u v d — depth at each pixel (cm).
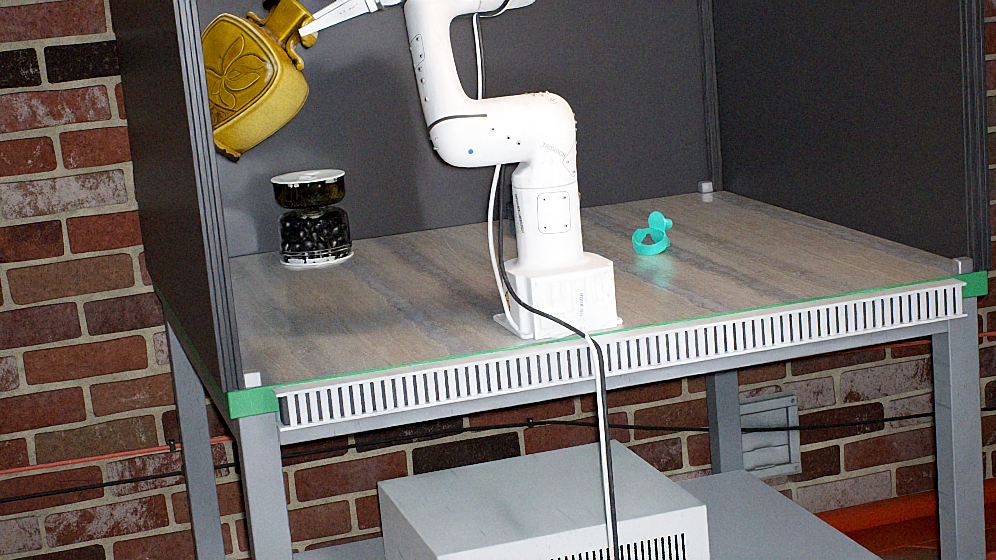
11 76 279.3
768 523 279.9
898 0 235.5
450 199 288.8
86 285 288.4
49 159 283.4
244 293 251.0
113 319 290.9
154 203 245.8
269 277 260.9
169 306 253.4
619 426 320.2
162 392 295.4
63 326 288.6
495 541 234.6
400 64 282.4
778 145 277.5
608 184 296.4
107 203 287.4
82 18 281.2
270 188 279.7
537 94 210.8
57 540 294.4
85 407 292.4
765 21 275.6
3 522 291.2
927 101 232.0
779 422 330.4
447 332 216.5
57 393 290.2
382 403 200.0
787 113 272.7
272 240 281.3
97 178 286.1
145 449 295.1
